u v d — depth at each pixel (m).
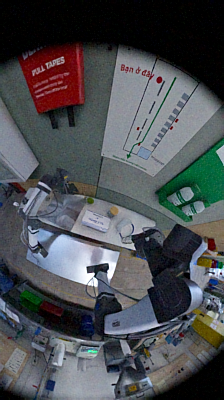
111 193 0.509
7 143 0.110
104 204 0.638
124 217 0.612
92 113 0.084
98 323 0.103
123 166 0.264
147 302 0.062
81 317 0.913
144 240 0.177
